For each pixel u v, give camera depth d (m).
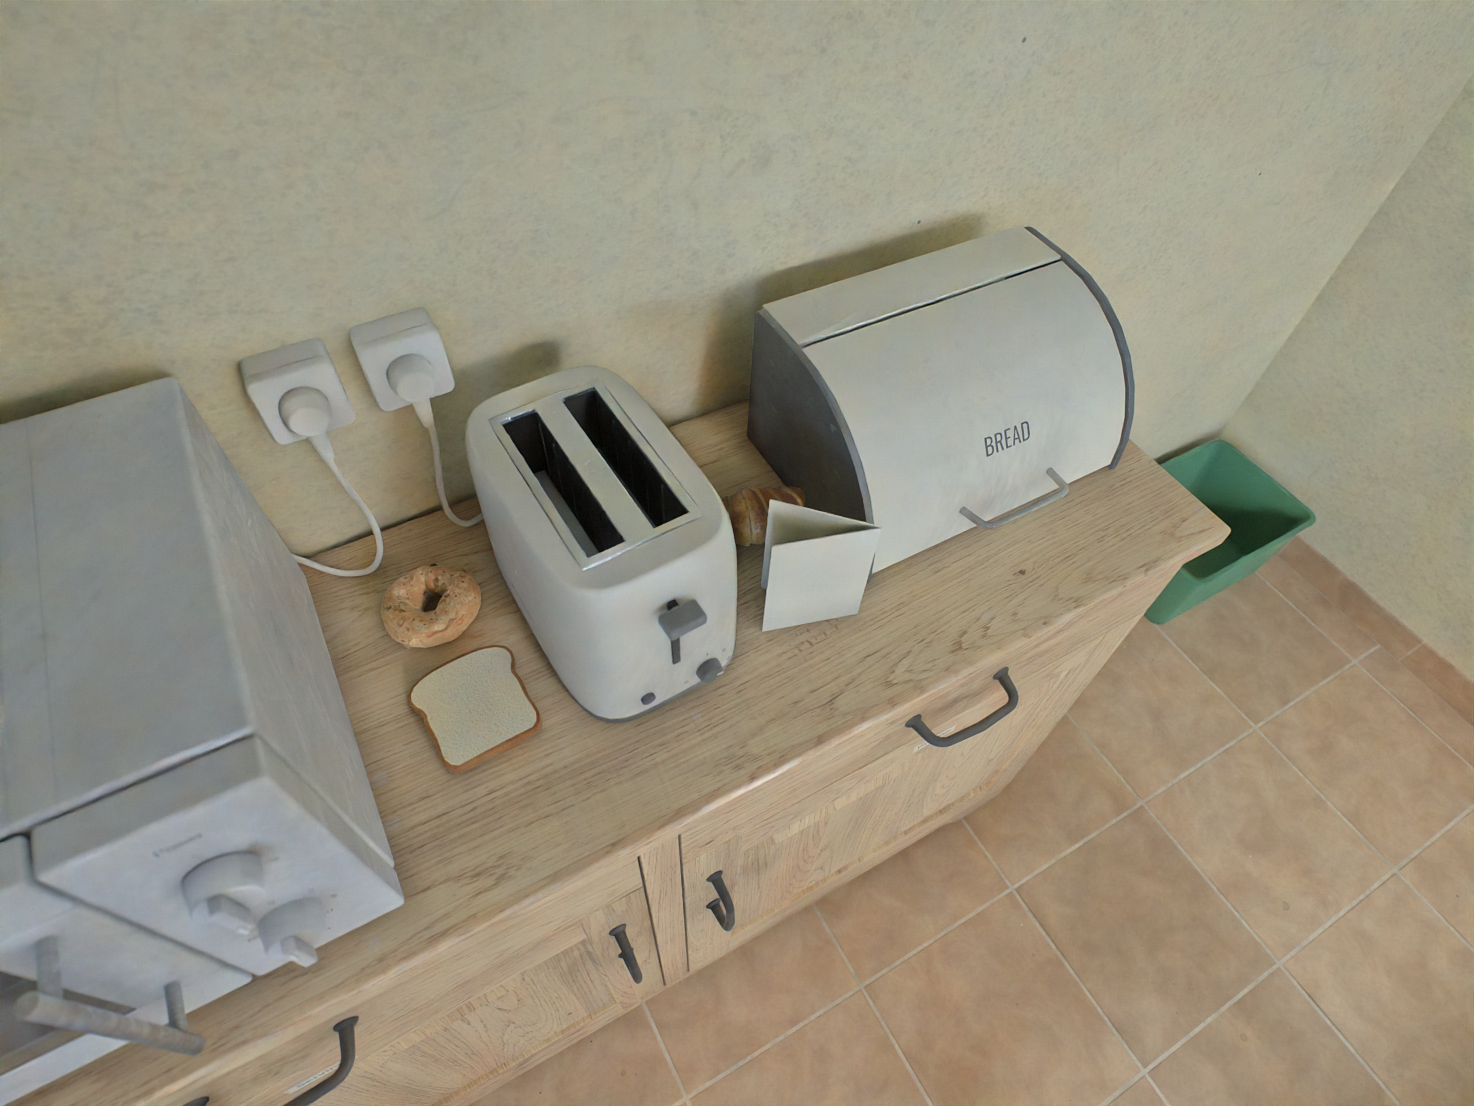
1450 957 1.445
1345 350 1.669
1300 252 1.493
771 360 0.829
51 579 0.491
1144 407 1.651
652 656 0.673
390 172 0.621
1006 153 0.934
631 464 0.718
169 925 0.482
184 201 0.566
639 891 0.830
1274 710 1.726
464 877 0.658
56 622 0.474
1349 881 1.519
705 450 0.948
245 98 0.540
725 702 0.760
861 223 0.903
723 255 0.840
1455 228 1.430
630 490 0.764
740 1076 1.301
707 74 0.690
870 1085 1.300
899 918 1.453
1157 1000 1.388
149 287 0.594
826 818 1.005
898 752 0.940
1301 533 1.907
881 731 0.842
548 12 0.594
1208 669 1.780
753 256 0.861
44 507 0.524
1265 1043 1.355
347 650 0.776
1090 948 1.434
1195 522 0.912
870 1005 1.370
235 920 0.450
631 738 0.735
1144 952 1.433
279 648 0.571
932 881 1.493
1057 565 0.869
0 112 0.484
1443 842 1.570
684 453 0.682
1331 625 1.861
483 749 0.710
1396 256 1.526
